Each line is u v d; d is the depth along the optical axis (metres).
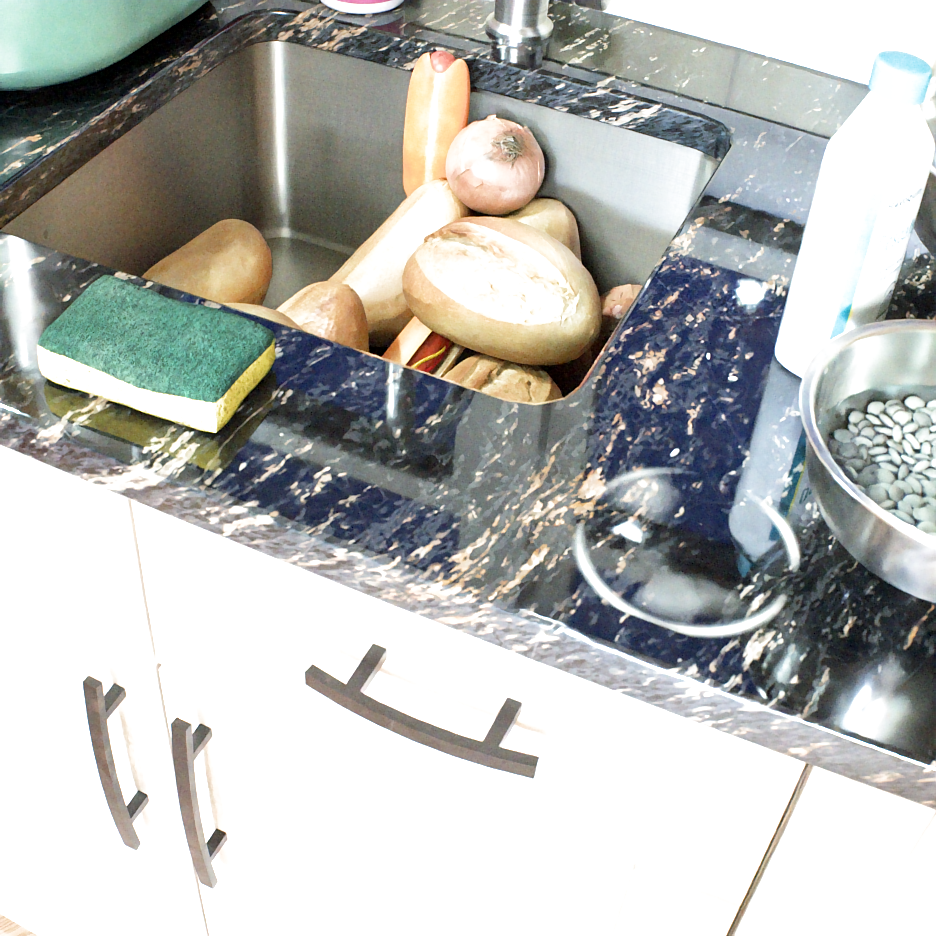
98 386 0.676
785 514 0.657
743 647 0.593
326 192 1.144
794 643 0.596
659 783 0.689
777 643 0.596
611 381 0.722
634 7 1.062
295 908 0.974
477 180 0.985
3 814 1.122
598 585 0.614
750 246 0.830
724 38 1.046
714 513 0.654
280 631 0.747
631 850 0.725
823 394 0.639
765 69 1.021
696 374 0.732
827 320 0.704
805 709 0.569
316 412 0.688
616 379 0.724
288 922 0.997
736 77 1.006
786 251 0.829
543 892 0.808
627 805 0.711
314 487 0.648
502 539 0.632
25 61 0.884
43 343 0.676
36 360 0.704
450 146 1.006
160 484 0.652
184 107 1.006
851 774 0.573
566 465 0.672
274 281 1.131
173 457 0.657
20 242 0.784
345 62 1.056
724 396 0.720
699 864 0.707
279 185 1.155
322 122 1.101
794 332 0.722
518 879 0.794
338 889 0.922
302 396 0.696
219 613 0.747
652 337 0.753
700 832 0.688
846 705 0.572
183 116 1.009
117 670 0.841
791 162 0.914
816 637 0.600
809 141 0.939
